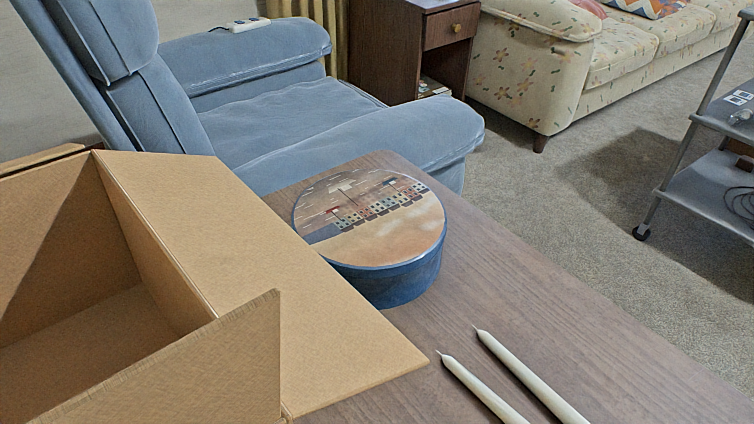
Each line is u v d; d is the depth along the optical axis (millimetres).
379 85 2275
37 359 535
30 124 1871
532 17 1929
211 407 219
